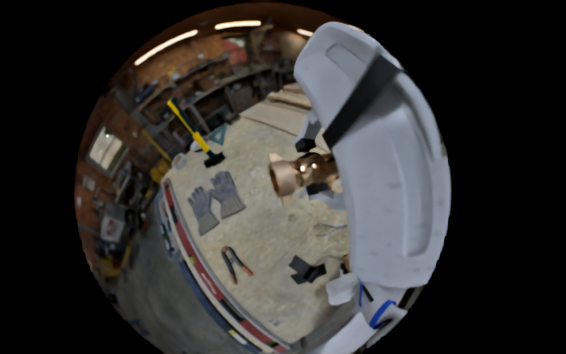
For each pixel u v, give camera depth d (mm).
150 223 1678
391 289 167
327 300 258
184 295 1054
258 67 2119
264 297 308
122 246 1365
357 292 147
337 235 354
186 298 1031
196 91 1589
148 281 1157
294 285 312
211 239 433
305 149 111
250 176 524
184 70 1187
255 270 358
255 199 473
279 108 729
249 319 251
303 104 629
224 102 2487
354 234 55
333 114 55
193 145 698
